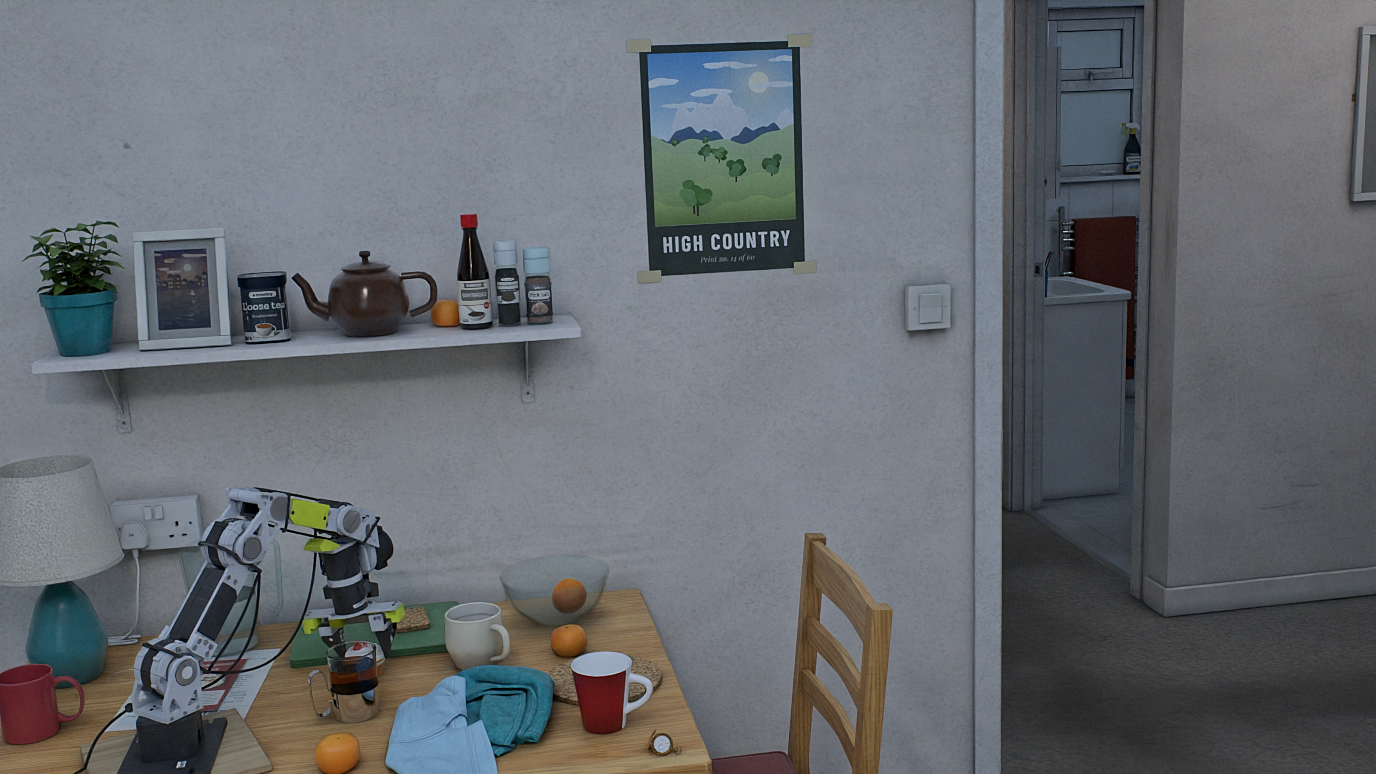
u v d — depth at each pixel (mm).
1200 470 4283
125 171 2360
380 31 2388
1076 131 7330
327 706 2156
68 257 2293
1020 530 5289
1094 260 7236
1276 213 4163
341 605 2219
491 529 2590
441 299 2493
